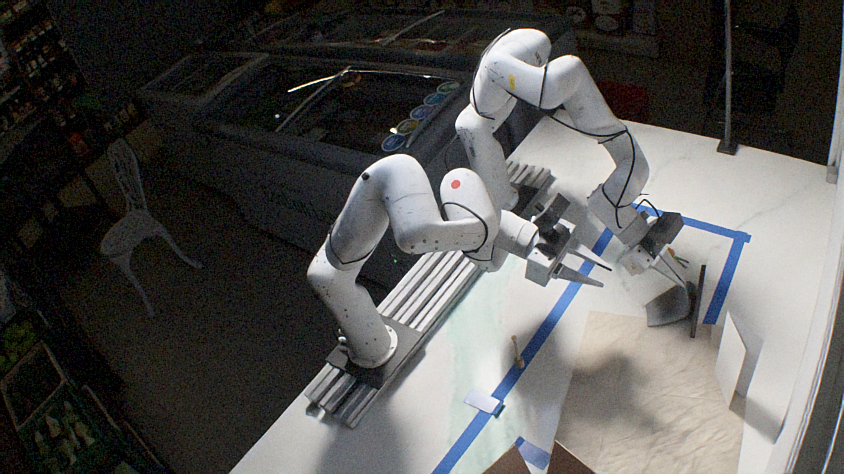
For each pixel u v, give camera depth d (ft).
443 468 3.776
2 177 10.728
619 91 9.504
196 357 9.394
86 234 12.859
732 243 4.384
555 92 3.575
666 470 3.248
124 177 10.404
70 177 17.288
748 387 3.289
